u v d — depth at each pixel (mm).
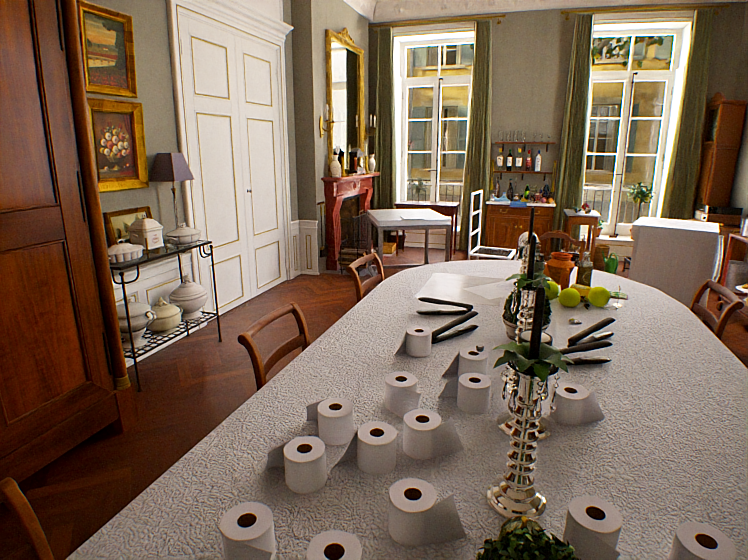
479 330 1867
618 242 6192
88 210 2104
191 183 3631
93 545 814
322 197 5473
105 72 2760
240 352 3393
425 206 6167
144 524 869
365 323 1942
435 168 7047
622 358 1597
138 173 3087
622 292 2360
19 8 1691
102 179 2820
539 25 5842
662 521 868
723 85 5328
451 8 6102
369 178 6651
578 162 6013
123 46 2857
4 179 1721
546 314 1699
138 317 2819
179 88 3375
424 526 821
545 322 1785
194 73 3557
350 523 887
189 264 3686
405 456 1090
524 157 6332
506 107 6241
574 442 1132
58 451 2025
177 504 926
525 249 2042
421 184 6839
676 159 5577
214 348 3461
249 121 4341
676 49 5658
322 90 5208
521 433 875
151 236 2946
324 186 5486
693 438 1129
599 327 1713
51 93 1855
